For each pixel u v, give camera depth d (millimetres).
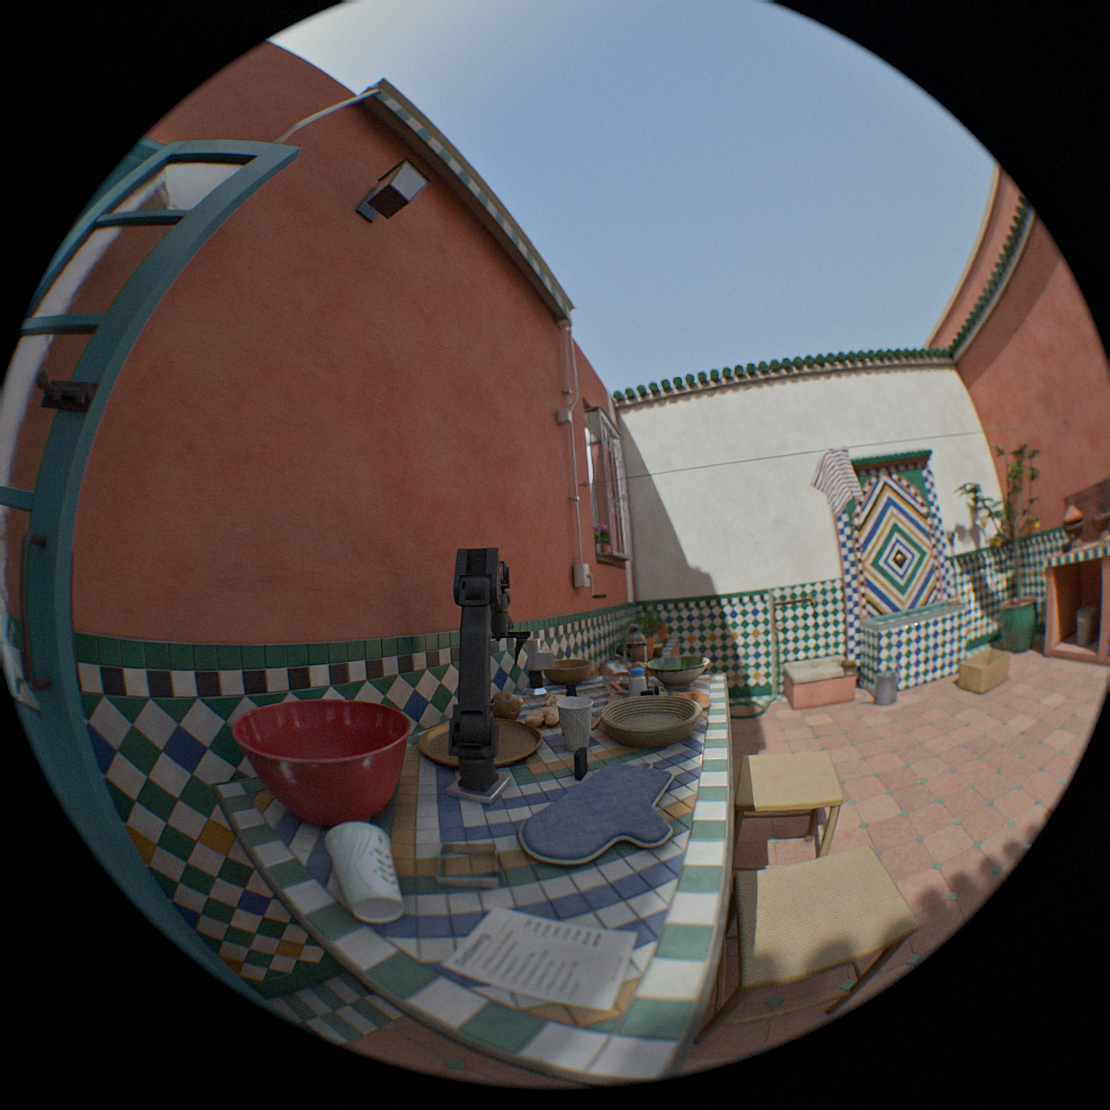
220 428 424
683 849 273
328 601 627
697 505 3050
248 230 366
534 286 1948
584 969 106
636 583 3182
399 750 367
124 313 117
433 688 847
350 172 588
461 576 669
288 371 562
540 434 1732
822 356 2522
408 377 922
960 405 1770
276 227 436
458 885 219
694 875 220
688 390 3209
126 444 238
